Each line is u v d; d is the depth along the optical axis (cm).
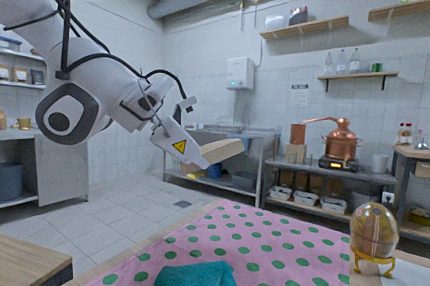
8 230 185.1
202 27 345.9
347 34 234.1
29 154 215.2
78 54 31.8
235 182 277.5
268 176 301.5
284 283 29.9
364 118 231.4
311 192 247.7
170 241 38.9
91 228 194.3
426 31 198.4
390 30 213.2
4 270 42.3
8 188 194.1
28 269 42.9
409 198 215.4
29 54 238.2
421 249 181.0
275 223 47.3
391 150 220.6
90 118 34.1
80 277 29.6
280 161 236.3
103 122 40.8
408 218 196.4
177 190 304.7
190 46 363.4
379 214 30.8
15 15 31.7
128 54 342.0
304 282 30.2
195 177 304.0
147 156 397.1
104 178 329.5
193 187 320.4
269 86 289.9
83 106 32.7
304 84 263.7
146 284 28.7
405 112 211.8
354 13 228.9
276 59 281.6
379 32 218.3
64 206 236.7
